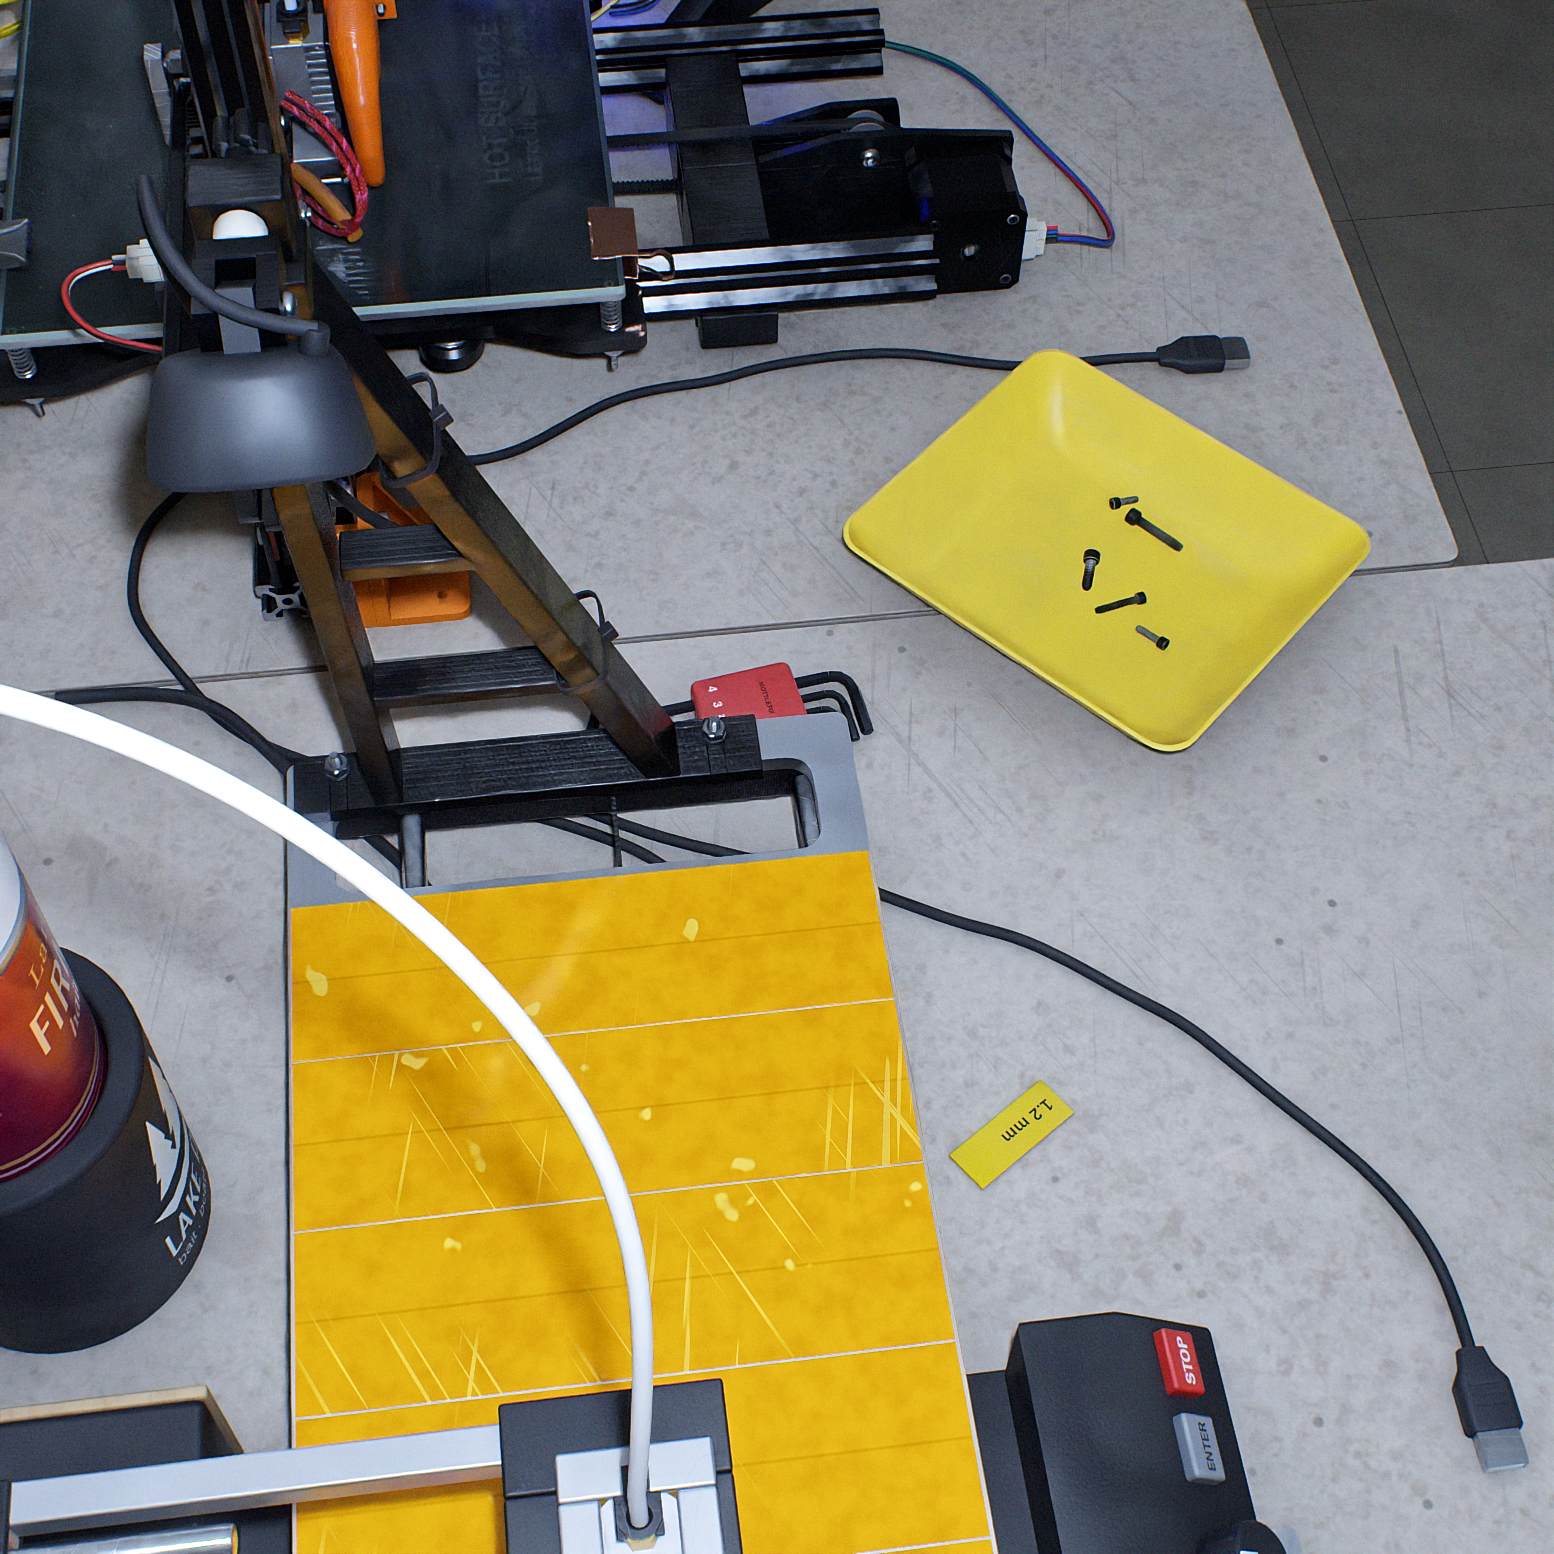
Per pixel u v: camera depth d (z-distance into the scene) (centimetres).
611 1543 49.8
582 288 80.3
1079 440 86.0
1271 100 98.4
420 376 59.4
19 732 78.5
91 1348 66.1
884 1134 64.8
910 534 82.9
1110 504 84.4
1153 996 73.2
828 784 71.7
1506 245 202.3
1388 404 88.2
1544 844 76.7
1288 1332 66.9
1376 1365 66.3
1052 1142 70.2
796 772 73.8
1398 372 193.2
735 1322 61.6
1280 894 75.5
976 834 76.6
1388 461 86.5
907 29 100.8
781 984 67.5
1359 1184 69.6
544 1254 62.6
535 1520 50.3
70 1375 65.7
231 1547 50.5
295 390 49.4
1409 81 214.9
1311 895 75.4
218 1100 70.7
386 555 61.7
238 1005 72.6
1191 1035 72.2
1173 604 82.2
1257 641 80.3
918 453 86.4
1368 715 79.7
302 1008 66.9
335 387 49.9
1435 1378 66.1
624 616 81.8
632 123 97.0
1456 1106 71.1
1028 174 95.5
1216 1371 63.4
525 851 76.0
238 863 75.6
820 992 67.4
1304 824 77.0
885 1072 65.9
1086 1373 61.2
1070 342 89.9
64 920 74.3
